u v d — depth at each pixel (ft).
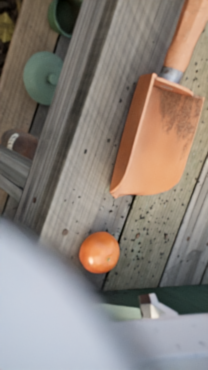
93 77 1.123
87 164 1.206
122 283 1.544
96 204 1.293
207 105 1.566
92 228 1.317
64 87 1.374
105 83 1.154
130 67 1.205
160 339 0.674
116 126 1.243
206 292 1.846
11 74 2.776
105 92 1.165
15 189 1.682
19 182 1.664
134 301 1.374
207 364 0.612
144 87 1.074
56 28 2.795
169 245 1.707
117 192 1.329
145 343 0.667
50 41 2.912
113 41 1.126
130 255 1.524
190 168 1.629
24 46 2.781
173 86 1.107
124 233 1.454
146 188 1.328
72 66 1.358
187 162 1.599
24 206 1.424
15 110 2.883
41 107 3.030
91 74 1.134
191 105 1.243
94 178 1.247
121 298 1.377
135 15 1.154
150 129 1.308
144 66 1.246
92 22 1.307
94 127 1.178
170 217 1.642
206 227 1.890
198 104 1.230
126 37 1.156
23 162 1.749
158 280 1.732
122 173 1.105
